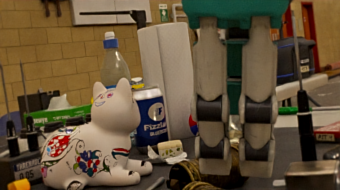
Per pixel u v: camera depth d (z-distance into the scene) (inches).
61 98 57.37
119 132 24.52
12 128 27.73
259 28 8.40
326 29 590.72
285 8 8.01
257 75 8.72
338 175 17.13
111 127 24.22
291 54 79.95
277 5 7.88
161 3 329.23
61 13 253.83
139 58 306.99
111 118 23.95
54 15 254.42
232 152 20.52
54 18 254.29
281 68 79.22
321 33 575.78
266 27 8.40
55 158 24.52
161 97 32.38
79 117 46.54
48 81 248.46
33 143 28.77
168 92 36.05
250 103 8.97
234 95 12.15
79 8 265.00
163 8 330.34
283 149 26.88
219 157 10.01
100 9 277.91
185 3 8.22
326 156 21.41
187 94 36.56
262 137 9.46
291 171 17.36
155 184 22.24
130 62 299.91
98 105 24.36
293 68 80.03
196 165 19.10
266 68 8.69
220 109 9.07
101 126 24.43
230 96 12.16
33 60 241.89
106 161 24.20
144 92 31.78
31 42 241.64
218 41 8.76
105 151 24.21
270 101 8.92
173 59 35.97
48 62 249.28
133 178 23.72
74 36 264.59
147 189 21.31
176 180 18.85
